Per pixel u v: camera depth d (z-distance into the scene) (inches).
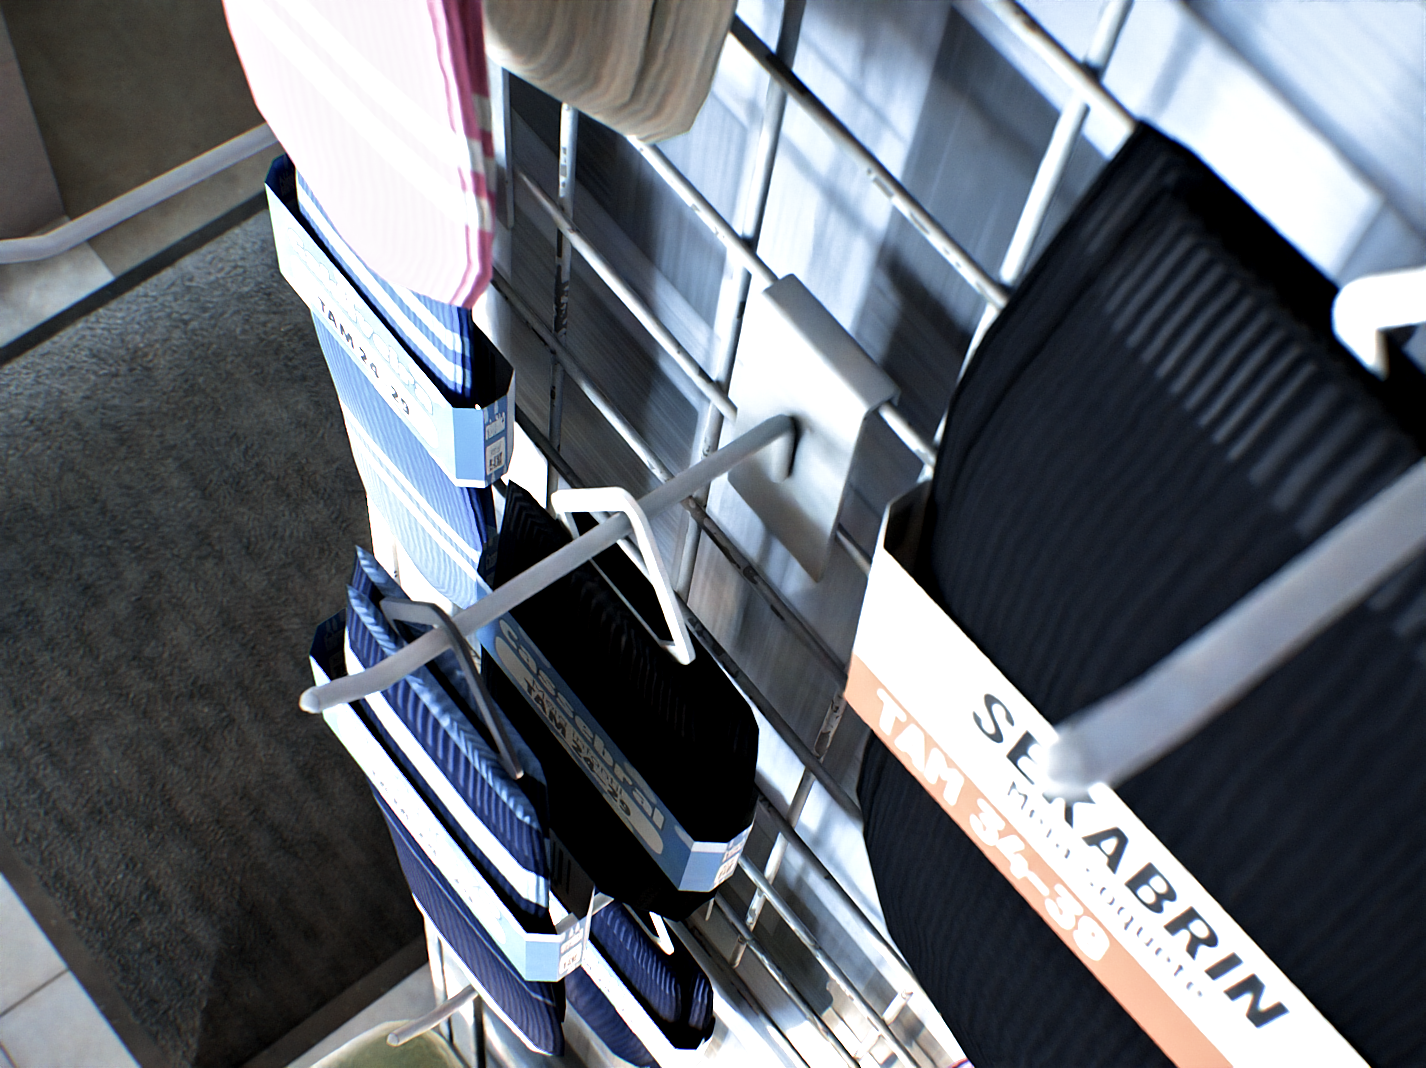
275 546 68.19
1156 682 4.80
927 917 12.86
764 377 14.49
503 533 16.03
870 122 13.33
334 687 12.73
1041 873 10.69
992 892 11.67
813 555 15.76
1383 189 9.85
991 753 10.34
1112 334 7.61
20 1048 60.92
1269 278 6.89
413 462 19.51
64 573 67.08
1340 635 7.44
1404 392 6.94
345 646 15.70
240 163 74.53
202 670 66.16
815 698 20.20
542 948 15.69
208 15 77.16
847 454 14.09
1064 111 10.38
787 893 24.77
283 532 68.42
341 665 17.16
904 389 15.06
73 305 71.43
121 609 66.76
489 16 12.35
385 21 9.52
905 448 15.59
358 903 63.49
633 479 20.87
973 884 11.87
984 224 12.93
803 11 11.97
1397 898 8.07
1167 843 9.34
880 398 13.53
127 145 74.42
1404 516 5.14
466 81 9.45
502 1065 56.52
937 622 9.98
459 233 10.53
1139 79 10.88
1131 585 8.40
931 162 13.02
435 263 10.97
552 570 13.54
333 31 10.20
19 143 68.31
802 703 20.58
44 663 65.74
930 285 13.91
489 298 21.30
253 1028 61.61
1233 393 7.19
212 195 73.86
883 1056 25.44
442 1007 22.00
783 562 18.87
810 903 24.24
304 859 63.90
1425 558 6.83
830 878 20.43
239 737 65.34
